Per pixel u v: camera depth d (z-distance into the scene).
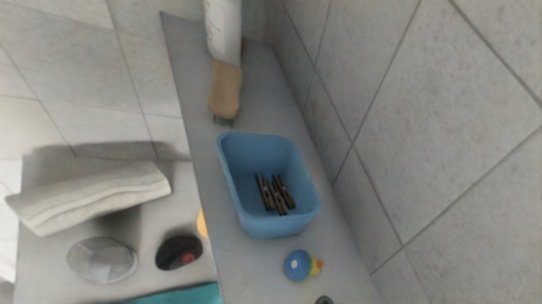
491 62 0.206
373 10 0.306
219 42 0.459
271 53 0.591
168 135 0.781
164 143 0.798
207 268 0.698
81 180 0.578
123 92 0.641
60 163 0.656
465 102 0.230
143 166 0.654
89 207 0.583
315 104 0.475
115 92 0.635
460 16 0.220
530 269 0.208
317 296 0.356
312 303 0.348
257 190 0.389
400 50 0.282
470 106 0.227
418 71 0.267
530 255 0.207
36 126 0.635
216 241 0.328
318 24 0.417
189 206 0.756
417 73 0.269
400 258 0.346
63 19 0.499
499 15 0.195
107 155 0.765
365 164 0.376
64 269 0.563
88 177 0.588
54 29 0.506
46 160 0.645
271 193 0.391
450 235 0.270
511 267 0.221
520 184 0.204
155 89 0.661
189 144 0.378
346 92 0.384
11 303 1.092
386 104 0.316
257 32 0.636
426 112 0.268
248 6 0.586
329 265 0.389
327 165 0.478
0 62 0.518
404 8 0.268
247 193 0.379
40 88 0.576
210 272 0.696
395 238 0.347
